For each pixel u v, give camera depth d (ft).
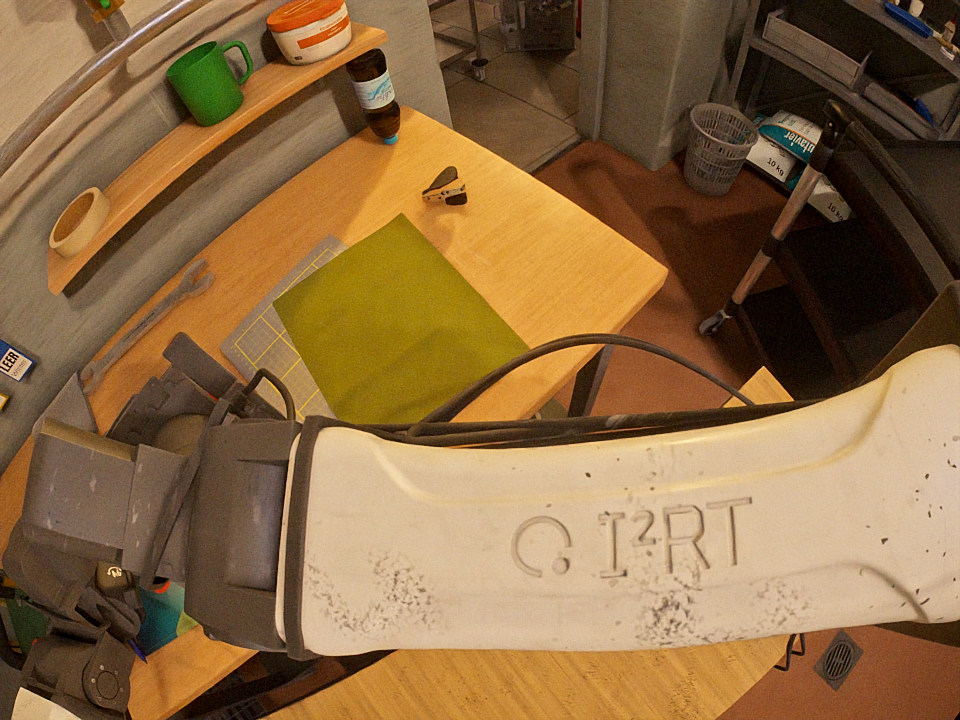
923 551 0.173
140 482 0.452
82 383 1.848
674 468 0.275
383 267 1.857
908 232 1.936
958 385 0.197
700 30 3.987
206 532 0.393
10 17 0.681
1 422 1.600
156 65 1.335
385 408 1.584
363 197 2.079
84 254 1.343
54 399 1.793
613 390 4.498
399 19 1.996
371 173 2.152
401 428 0.604
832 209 4.652
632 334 4.737
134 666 1.214
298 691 3.487
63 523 0.358
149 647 1.249
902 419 0.213
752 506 0.239
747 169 5.634
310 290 1.857
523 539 0.288
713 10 3.847
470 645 0.282
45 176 1.239
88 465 0.406
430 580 0.298
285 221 2.089
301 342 1.748
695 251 5.102
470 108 6.807
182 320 1.915
